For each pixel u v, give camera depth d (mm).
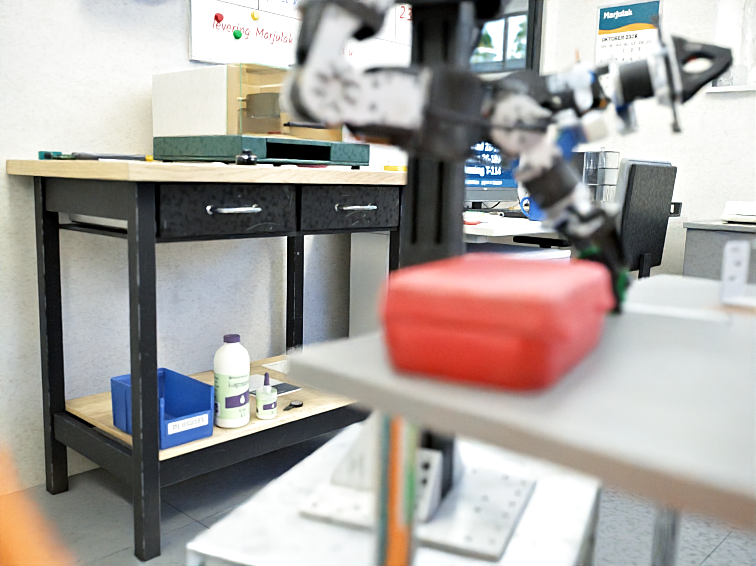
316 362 570
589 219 739
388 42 2828
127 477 1680
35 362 1977
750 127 3174
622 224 2602
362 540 828
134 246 1545
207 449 1746
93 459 1793
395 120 684
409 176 858
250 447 1844
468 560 791
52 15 1901
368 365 564
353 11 657
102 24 2001
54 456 1951
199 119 1888
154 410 1614
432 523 852
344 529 852
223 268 2396
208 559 799
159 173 1490
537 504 933
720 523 368
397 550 606
